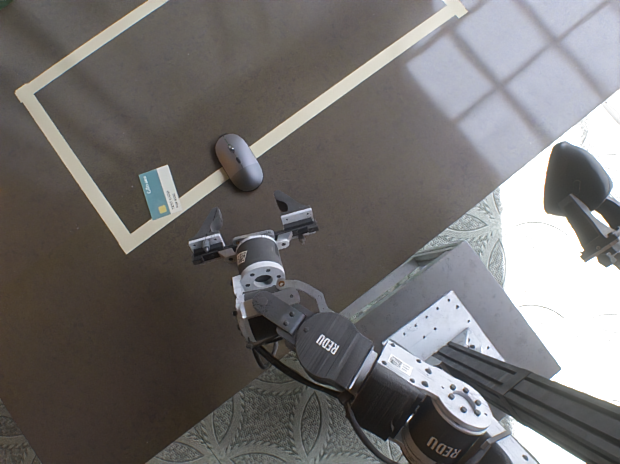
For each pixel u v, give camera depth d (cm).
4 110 65.9
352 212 64.1
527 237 143.2
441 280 93.8
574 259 142.3
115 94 66.4
